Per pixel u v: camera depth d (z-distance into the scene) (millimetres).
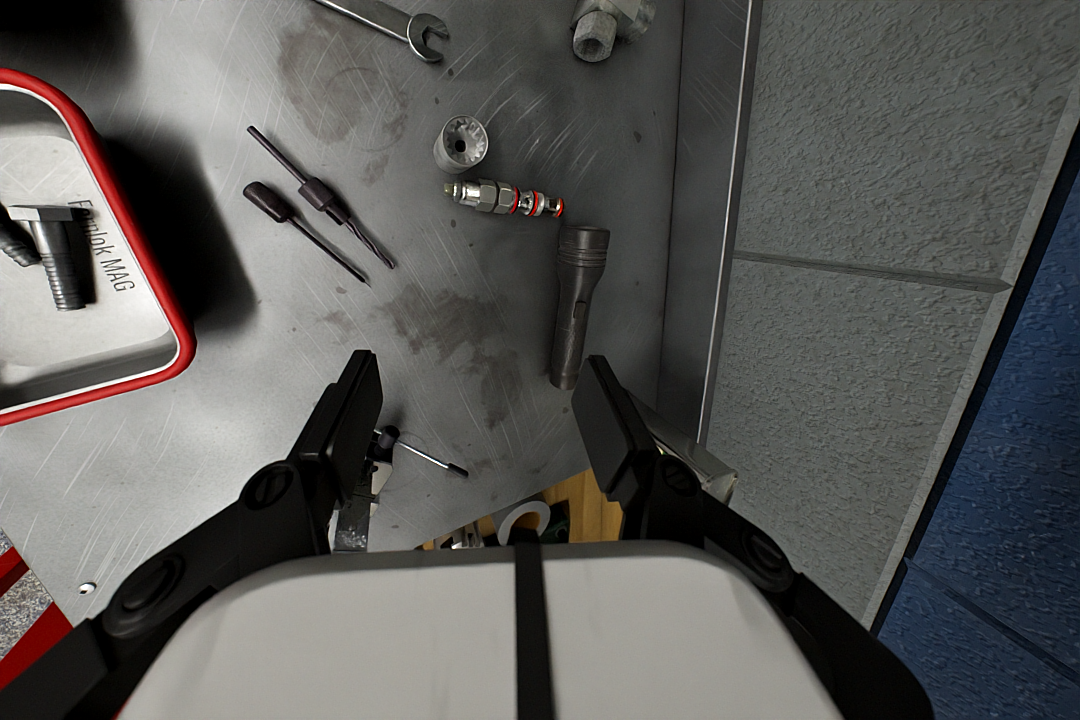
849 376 214
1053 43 130
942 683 190
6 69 112
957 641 182
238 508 59
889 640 212
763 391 272
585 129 255
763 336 265
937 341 174
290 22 168
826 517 239
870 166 189
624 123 268
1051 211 137
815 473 242
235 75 164
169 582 52
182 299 166
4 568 438
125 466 184
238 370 197
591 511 539
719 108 251
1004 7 139
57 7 135
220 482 207
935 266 170
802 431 247
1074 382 137
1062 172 134
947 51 155
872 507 211
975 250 157
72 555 183
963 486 172
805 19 206
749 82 235
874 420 204
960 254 162
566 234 240
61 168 139
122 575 196
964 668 181
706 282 288
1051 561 149
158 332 167
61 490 174
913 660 202
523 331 276
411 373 244
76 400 140
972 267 159
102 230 149
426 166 214
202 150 166
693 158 281
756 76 239
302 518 59
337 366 221
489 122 223
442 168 215
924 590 192
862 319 203
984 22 144
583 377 113
